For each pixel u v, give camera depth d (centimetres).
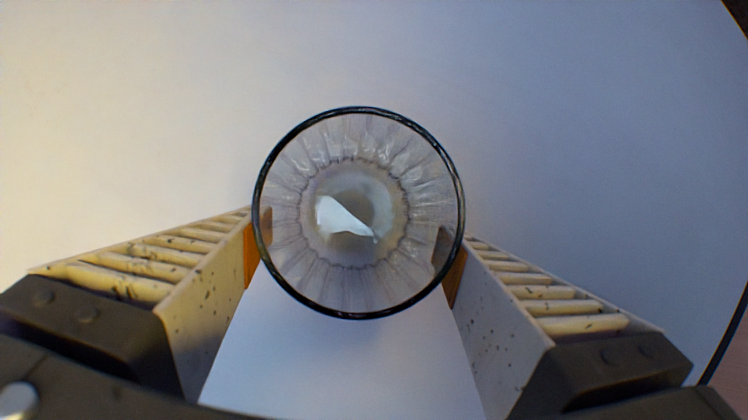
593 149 21.2
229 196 20.0
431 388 20.2
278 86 20.3
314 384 19.9
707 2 22.9
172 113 19.9
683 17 22.5
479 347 8.1
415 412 20.1
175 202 19.8
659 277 21.3
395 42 20.7
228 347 19.7
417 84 20.7
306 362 19.9
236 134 20.1
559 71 21.2
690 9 22.6
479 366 7.8
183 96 20.0
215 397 19.5
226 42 20.2
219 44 20.2
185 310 5.9
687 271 21.5
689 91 22.1
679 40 22.2
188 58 20.1
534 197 20.8
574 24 21.5
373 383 20.1
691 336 21.4
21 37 19.3
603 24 21.6
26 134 19.2
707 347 21.6
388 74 20.6
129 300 5.8
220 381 19.6
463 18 21.0
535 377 5.3
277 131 20.2
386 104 20.6
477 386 7.7
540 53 21.2
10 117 19.1
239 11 20.3
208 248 8.0
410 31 20.8
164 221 19.7
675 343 21.3
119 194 19.6
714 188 22.0
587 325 6.1
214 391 19.6
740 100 22.7
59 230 19.3
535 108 21.0
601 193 21.1
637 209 21.3
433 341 20.3
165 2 20.1
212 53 20.2
